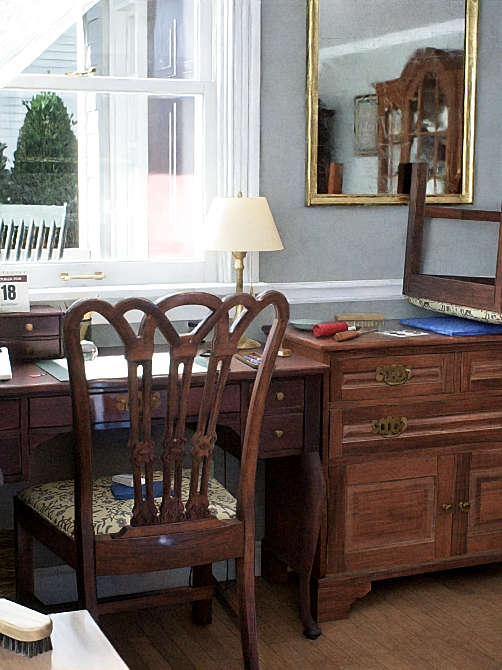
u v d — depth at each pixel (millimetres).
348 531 3206
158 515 2603
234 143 3347
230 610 2855
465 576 3569
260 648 3016
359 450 3176
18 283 3012
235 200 3146
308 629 3074
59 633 1609
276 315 2582
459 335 3250
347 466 3168
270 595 3399
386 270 3612
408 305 3660
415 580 3532
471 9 3585
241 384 2903
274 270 3460
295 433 2979
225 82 3321
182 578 3463
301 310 3514
